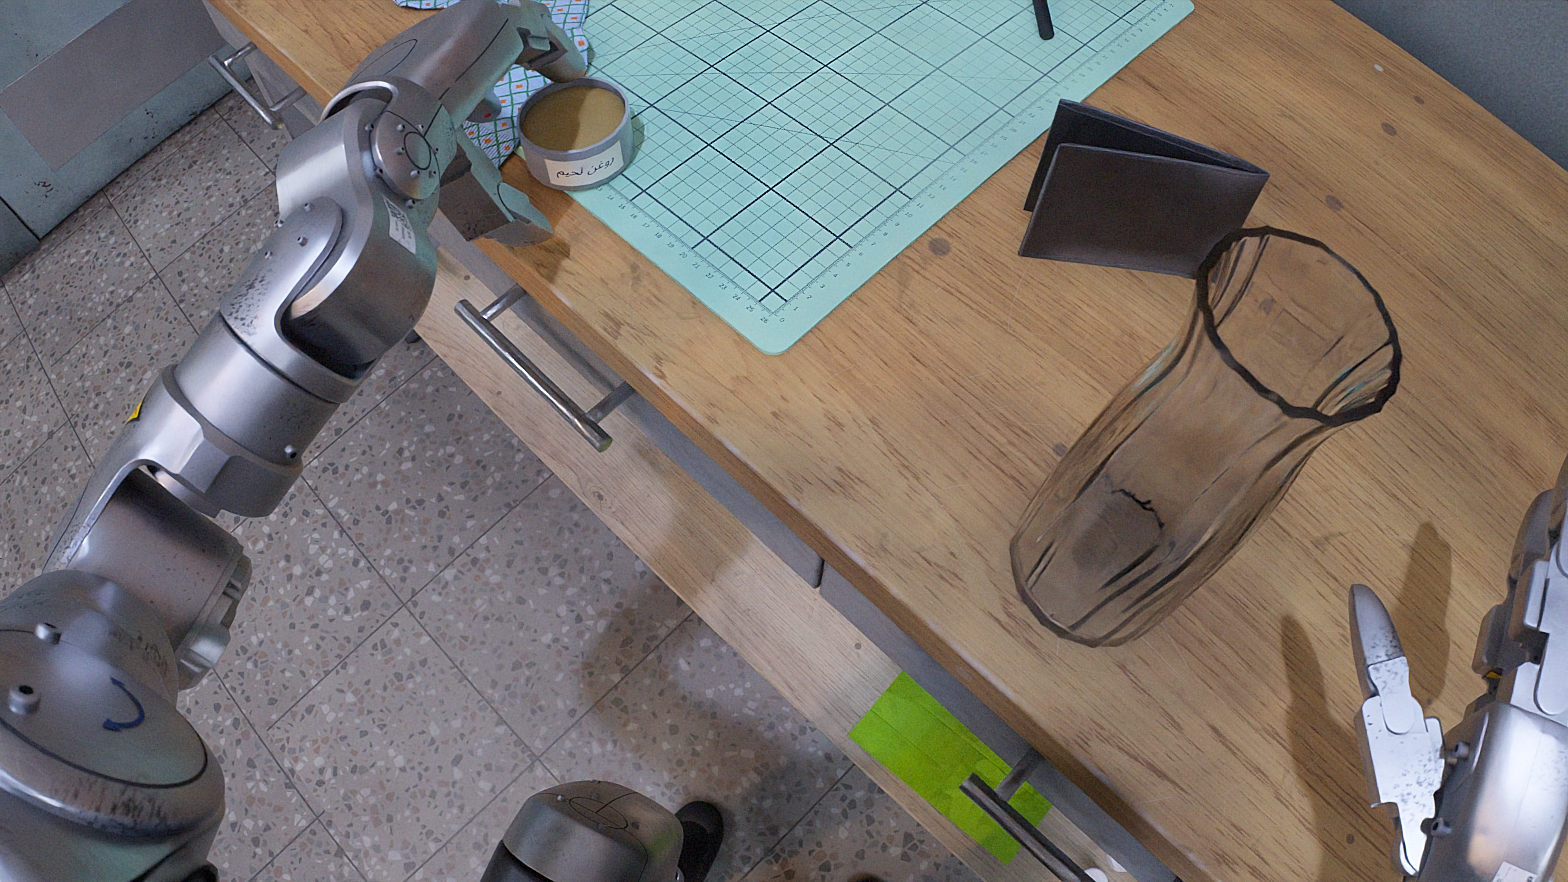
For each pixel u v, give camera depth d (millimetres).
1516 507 433
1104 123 432
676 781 1194
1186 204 439
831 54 560
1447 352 475
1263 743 385
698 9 580
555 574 1312
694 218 502
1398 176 535
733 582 1141
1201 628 408
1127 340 474
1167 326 478
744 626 1118
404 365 1458
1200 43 582
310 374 300
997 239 500
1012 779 476
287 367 294
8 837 114
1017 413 455
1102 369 466
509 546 1330
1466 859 225
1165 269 489
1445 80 586
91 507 275
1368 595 290
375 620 1281
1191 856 366
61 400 1441
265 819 1157
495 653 1264
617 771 1198
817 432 450
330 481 1372
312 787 1179
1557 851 211
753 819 1173
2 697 132
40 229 1584
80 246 1594
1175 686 397
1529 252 513
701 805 1163
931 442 448
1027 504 435
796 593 1135
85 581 225
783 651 1105
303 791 1176
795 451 446
